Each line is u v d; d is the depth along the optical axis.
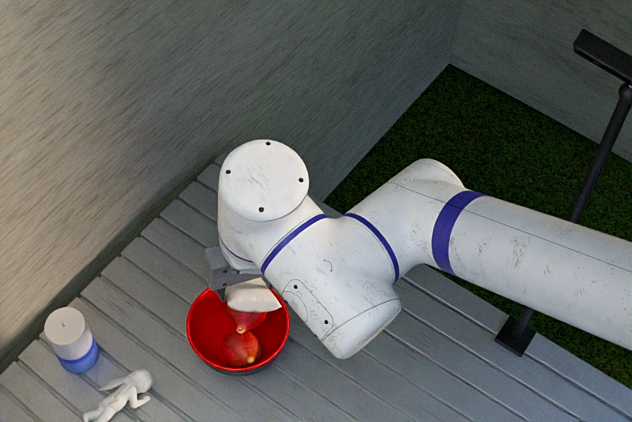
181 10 1.408
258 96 1.821
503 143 2.703
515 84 2.764
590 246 0.757
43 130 1.260
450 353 1.457
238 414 1.390
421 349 1.461
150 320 1.484
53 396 1.388
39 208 1.354
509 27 2.607
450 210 0.890
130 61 1.362
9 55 1.109
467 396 1.408
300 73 1.938
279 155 0.900
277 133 2.004
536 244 0.795
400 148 2.679
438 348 1.463
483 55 2.768
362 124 2.473
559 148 2.698
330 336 0.888
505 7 2.560
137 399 1.392
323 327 0.890
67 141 1.328
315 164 2.320
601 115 2.604
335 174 2.499
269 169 0.892
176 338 1.464
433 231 0.898
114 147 1.454
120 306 1.499
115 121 1.416
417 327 1.487
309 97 2.052
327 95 2.140
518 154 2.677
